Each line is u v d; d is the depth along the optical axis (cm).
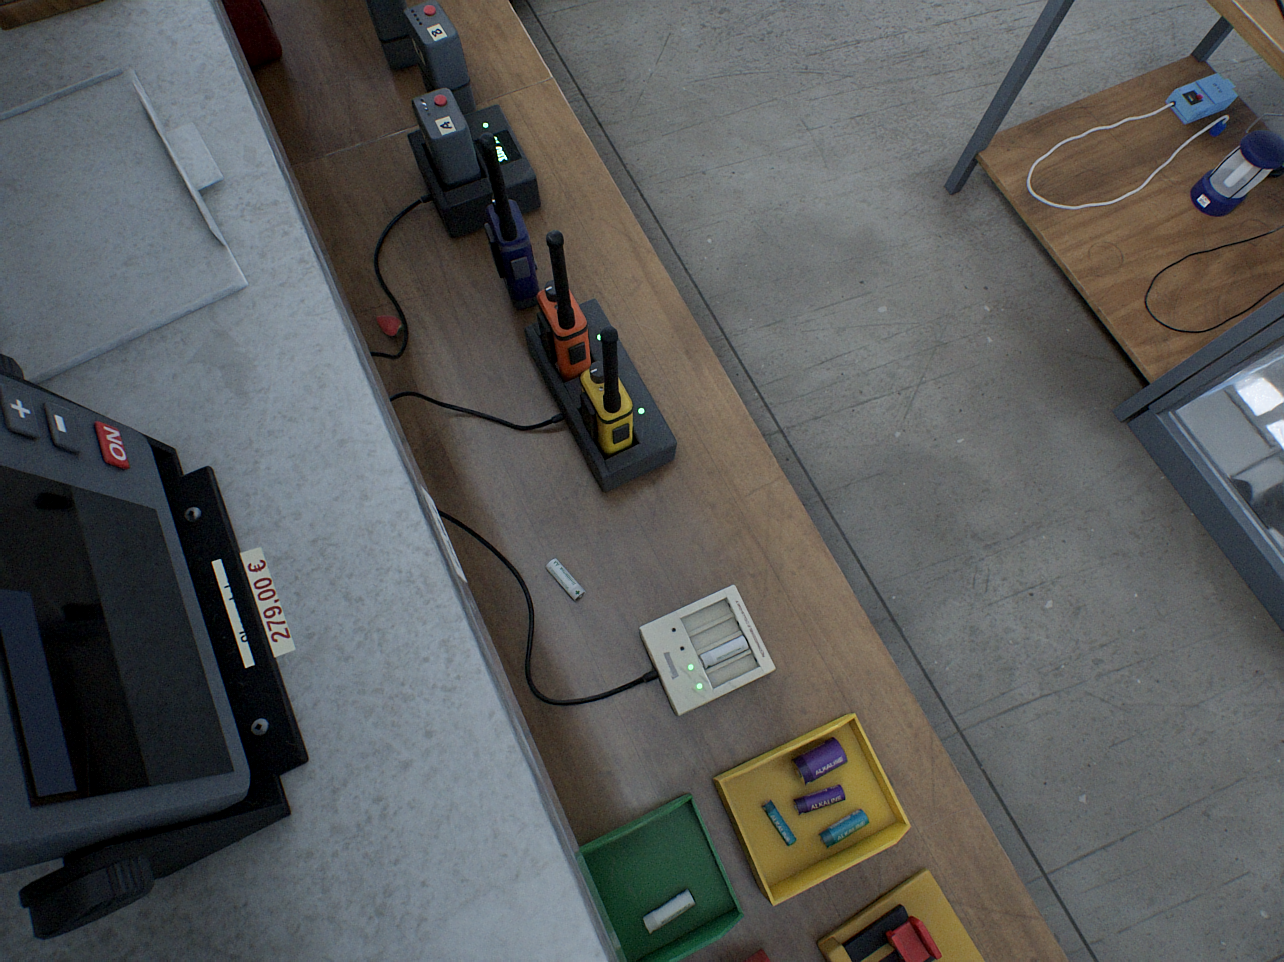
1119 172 196.3
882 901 70.9
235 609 39.1
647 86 221.1
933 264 203.9
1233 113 204.4
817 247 204.4
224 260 46.5
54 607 27.6
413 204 95.0
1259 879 156.0
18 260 46.0
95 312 45.0
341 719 38.1
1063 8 158.5
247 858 35.9
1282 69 126.0
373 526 41.5
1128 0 239.8
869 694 78.3
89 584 29.7
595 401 72.7
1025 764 162.0
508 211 76.4
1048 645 170.7
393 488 42.3
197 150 48.1
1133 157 198.1
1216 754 164.0
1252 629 173.5
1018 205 191.8
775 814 72.9
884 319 197.6
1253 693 168.7
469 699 38.7
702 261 201.6
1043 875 154.9
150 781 27.8
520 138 100.7
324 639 39.4
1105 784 161.2
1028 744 163.4
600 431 76.4
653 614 80.3
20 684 24.7
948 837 74.0
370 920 35.2
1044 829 157.8
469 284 92.9
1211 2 131.5
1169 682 168.9
